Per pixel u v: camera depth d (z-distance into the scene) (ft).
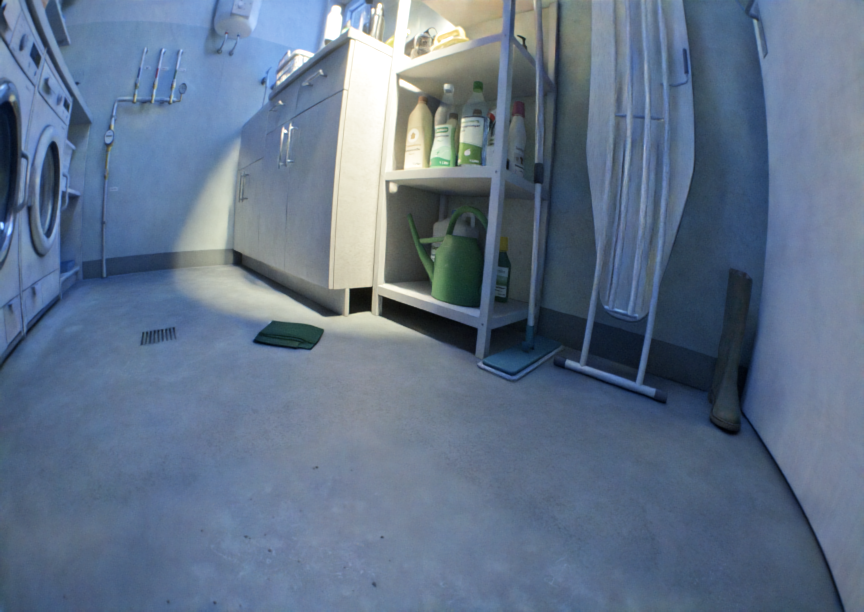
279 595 0.783
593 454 1.770
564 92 3.520
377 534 1.138
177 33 4.230
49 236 1.759
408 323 3.995
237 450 1.378
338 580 0.907
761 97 1.906
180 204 5.511
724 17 1.960
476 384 2.589
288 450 1.495
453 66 3.317
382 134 3.828
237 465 1.282
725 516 1.121
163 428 1.301
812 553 0.597
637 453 1.765
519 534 1.208
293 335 2.859
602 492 1.448
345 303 3.878
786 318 1.570
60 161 1.806
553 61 3.442
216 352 2.357
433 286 3.685
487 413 2.170
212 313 3.283
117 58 3.161
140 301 3.190
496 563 1.066
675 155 2.463
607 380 2.807
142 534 0.706
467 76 3.535
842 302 0.809
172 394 1.617
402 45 3.570
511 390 2.547
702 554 0.952
